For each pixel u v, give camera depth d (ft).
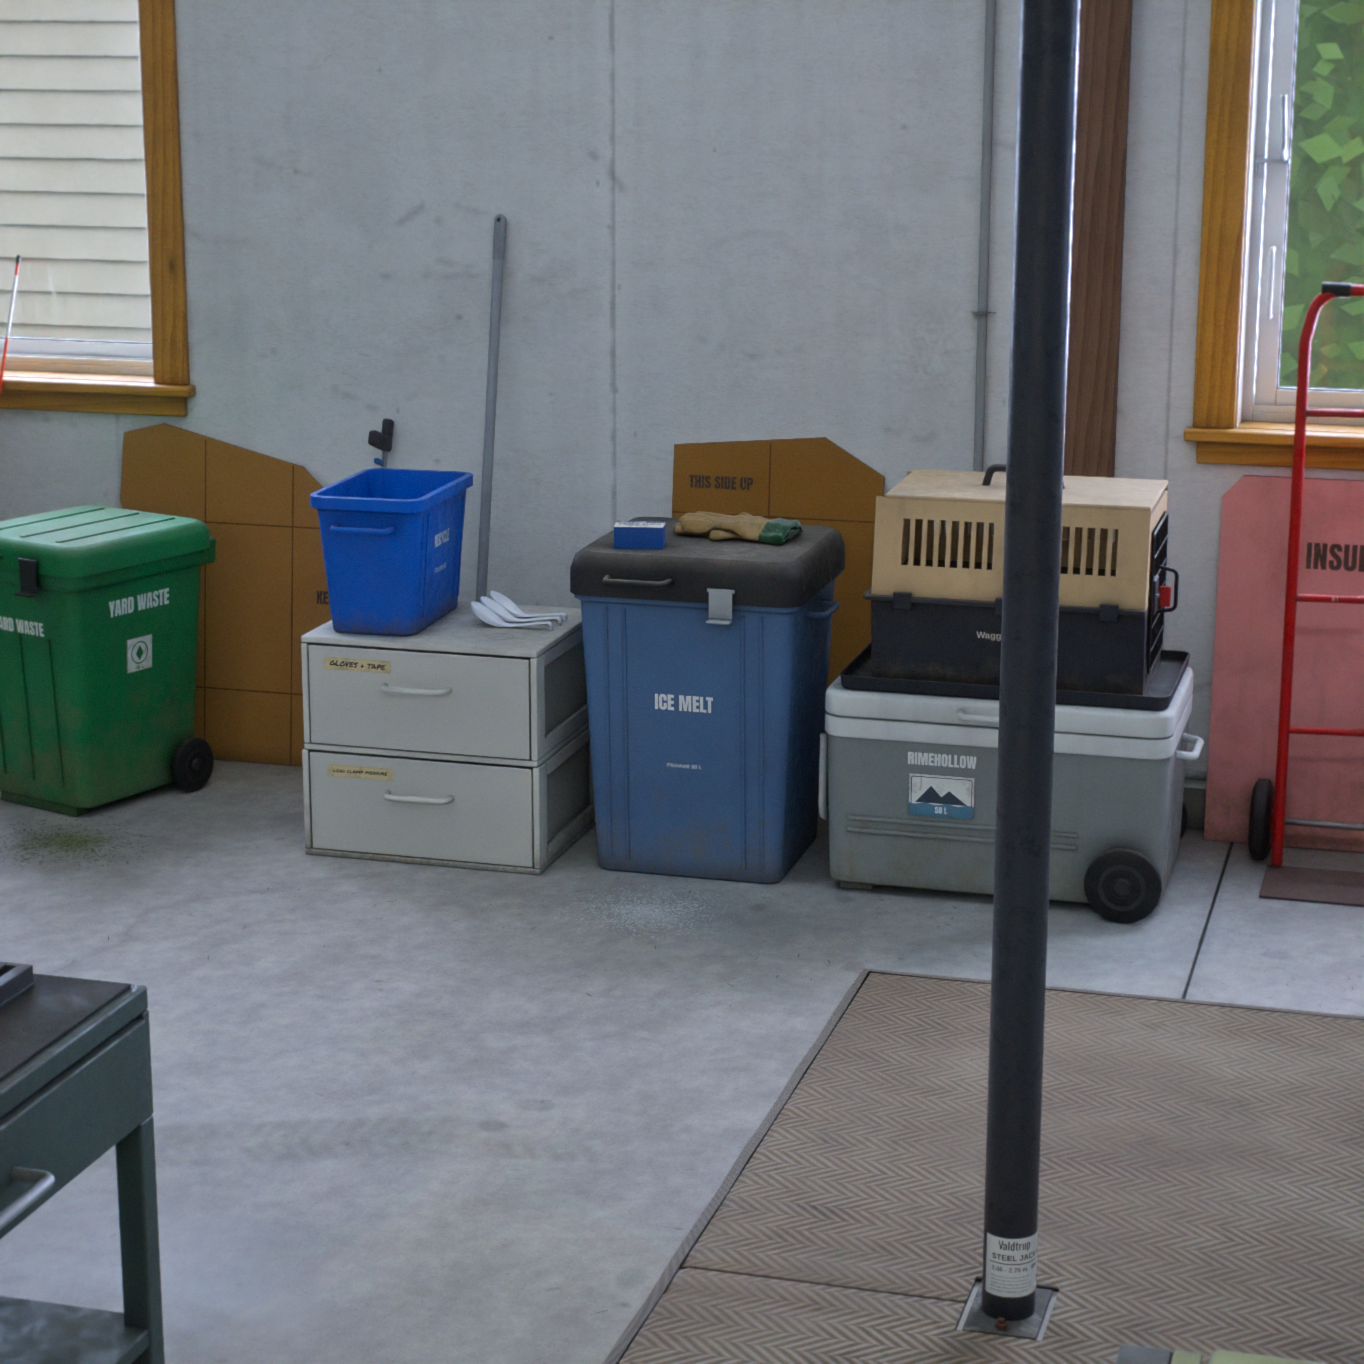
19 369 21.817
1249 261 19.038
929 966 16.863
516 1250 13.012
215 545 21.193
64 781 19.865
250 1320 12.316
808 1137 14.241
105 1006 8.750
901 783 17.968
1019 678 11.598
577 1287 12.639
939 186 19.185
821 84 19.250
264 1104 14.731
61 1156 8.423
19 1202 7.911
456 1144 14.220
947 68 18.987
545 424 20.373
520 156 19.963
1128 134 18.755
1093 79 18.608
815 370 19.721
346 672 18.657
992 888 17.976
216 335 20.935
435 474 19.498
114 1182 13.754
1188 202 18.747
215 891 18.260
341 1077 15.103
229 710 21.341
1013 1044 11.972
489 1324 12.283
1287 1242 13.044
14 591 19.659
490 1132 14.371
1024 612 11.527
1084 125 18.693
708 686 18.141
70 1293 12.571
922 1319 12.273
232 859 18.943
